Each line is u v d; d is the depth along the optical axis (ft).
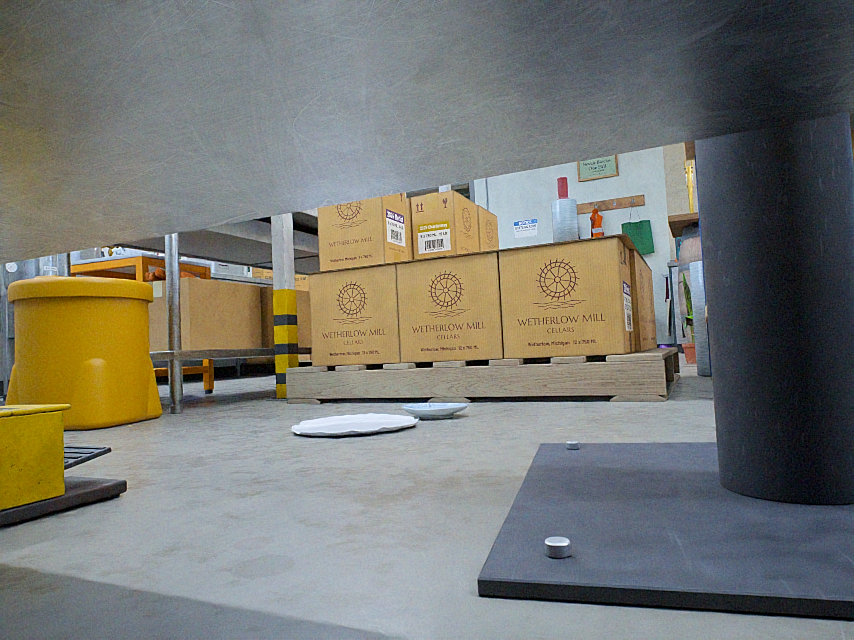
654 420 3.848
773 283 1.732
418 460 2.860
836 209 1.708
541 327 5.574
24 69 0.686
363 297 6.433
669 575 1.227
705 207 1.933
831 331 1.684
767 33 0.688
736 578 1.195
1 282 11.806
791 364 1.704
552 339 5.526
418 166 1.121
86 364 5.000
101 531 1.905
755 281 1.763
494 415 4.567
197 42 0.646
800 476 1.688
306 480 2.529
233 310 7.424
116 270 9.509
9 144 0.912
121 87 0.742
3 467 1.991
